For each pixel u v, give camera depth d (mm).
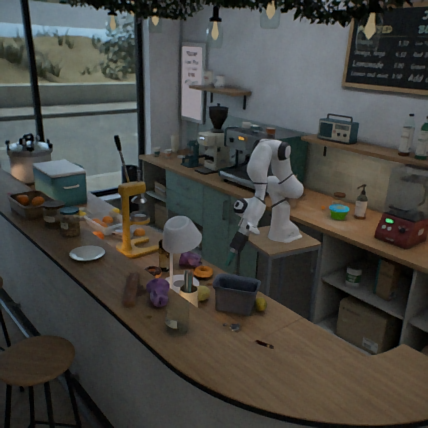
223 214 4039
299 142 3811
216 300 2168
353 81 3469
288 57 3913
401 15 3118
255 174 2485
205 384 1513
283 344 1969
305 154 3908
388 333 3177
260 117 4294
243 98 4413
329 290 3515
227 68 4498
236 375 1556
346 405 1456
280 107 4086
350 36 3420
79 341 2739
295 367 1606
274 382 1533
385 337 3159
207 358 1630
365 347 3247
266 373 1572
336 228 3200
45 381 1977
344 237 3079
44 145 3867
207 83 4514
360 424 1395
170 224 2232
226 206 3985
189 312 1892
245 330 2050
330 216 3412
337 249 3413
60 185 3308
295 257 3487
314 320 3505
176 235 2188
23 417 2749
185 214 4490
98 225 3012
